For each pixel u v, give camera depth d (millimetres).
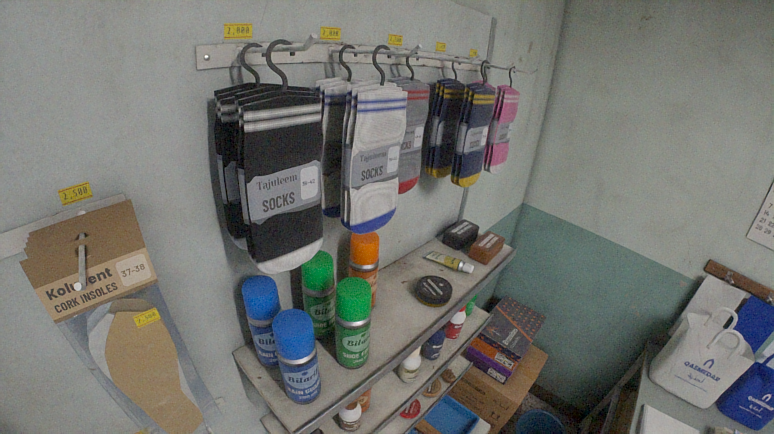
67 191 226
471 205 995
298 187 320
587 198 1230
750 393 666
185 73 278
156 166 293
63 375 258
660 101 904
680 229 968
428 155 611
